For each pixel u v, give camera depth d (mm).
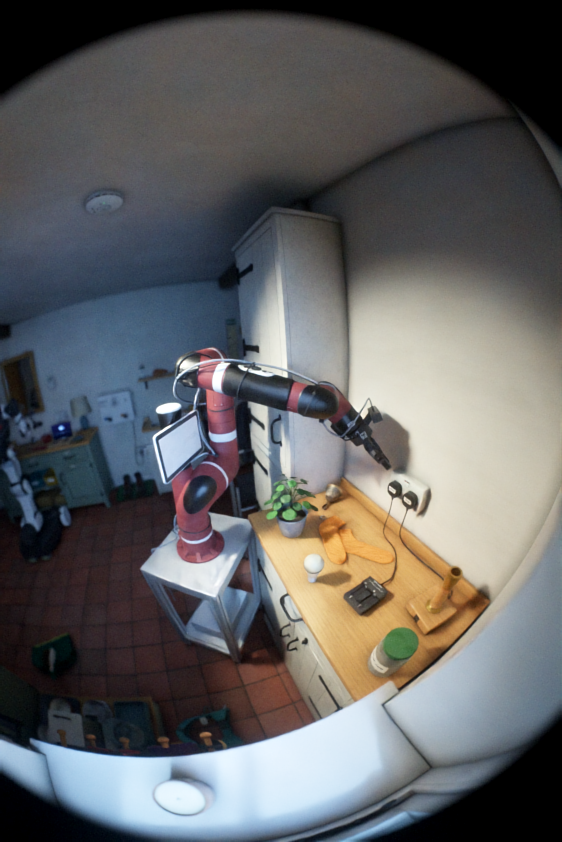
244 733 683
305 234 731
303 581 707
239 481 1646
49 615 1227
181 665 1074
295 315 826
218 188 715
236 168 582
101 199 554
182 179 608
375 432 888
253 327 1103
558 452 269
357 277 773
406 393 712
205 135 381
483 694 80
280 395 662
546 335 256
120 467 2895
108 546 2004
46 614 1226
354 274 781
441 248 435
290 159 529
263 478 1407
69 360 2311
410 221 481
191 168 547
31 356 2101
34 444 2293
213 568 931
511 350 355
